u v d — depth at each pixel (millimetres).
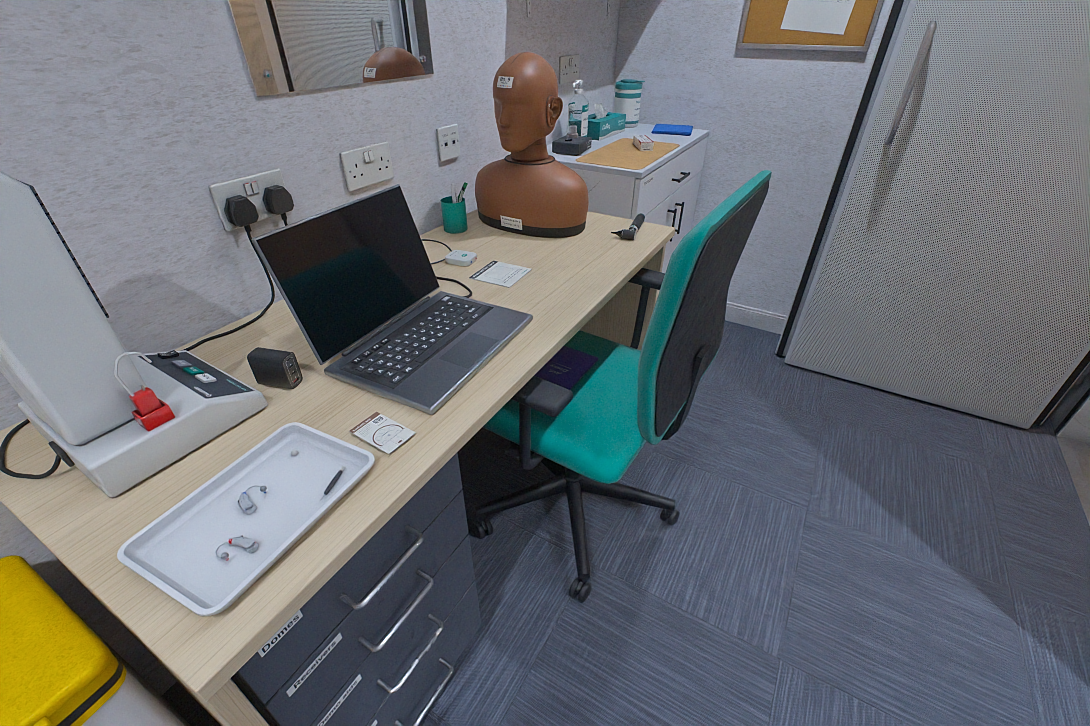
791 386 2026
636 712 1081
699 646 1194
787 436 1787
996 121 1438
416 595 855
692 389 1055
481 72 1429
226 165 913
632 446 1106
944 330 1770
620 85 2016
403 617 768
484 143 1534
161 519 584
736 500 1552
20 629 675
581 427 1117
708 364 1150
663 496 1436
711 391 1999
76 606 913
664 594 1300
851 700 1100
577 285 1130
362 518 608
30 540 822
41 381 565
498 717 1073
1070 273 1522
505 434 1147
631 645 1195
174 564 554
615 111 2087
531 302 1063
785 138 1961
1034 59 1341
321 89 1028
